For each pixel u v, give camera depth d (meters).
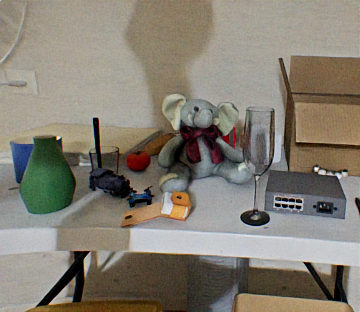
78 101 1.152
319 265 1.264
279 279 1.287
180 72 1.112
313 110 0.786
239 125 1.147
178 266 1.292
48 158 0.582
